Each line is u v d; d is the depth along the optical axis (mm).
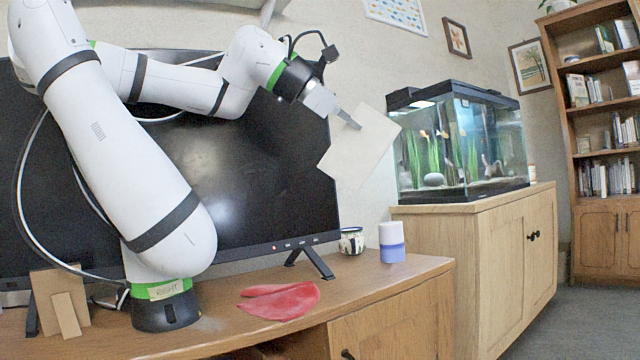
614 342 829
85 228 575
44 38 271
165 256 378
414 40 1506
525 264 1097
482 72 1898
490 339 942
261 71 611
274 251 823
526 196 1149
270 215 823
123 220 355
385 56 1371
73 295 475
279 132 853
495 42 2110
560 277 1619
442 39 1659
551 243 1332
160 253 376
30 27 257
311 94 608
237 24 994
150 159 371
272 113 845
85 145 325
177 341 462
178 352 431
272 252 820
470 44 1853
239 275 911
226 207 761
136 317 504
